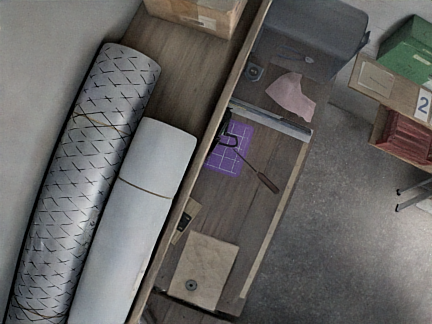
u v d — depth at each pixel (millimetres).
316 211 2201
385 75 1373
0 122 361
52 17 375
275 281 2177
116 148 516
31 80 393
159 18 608
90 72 515
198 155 573
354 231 2193
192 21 575
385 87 1370
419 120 1367
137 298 561
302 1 929
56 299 493
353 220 2197
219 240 1336
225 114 817
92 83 497
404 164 2216
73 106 543
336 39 962
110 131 502
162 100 603
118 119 504
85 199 497
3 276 480
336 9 922
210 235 1343
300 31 992
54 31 394
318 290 2172
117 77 494
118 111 500
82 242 511
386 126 1712
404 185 2208
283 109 1370
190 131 600
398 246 2185
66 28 419
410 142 1640
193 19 565
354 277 2175
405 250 2183
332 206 2203
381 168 2215
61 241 485
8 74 340
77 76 513
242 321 2161
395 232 2191
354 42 944
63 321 523
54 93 465
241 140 1359
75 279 523
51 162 515
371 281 2173
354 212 2200
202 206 1349
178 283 1331
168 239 566
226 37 596
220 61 607
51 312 490
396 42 1059
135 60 501
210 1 501
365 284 2172
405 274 2174
